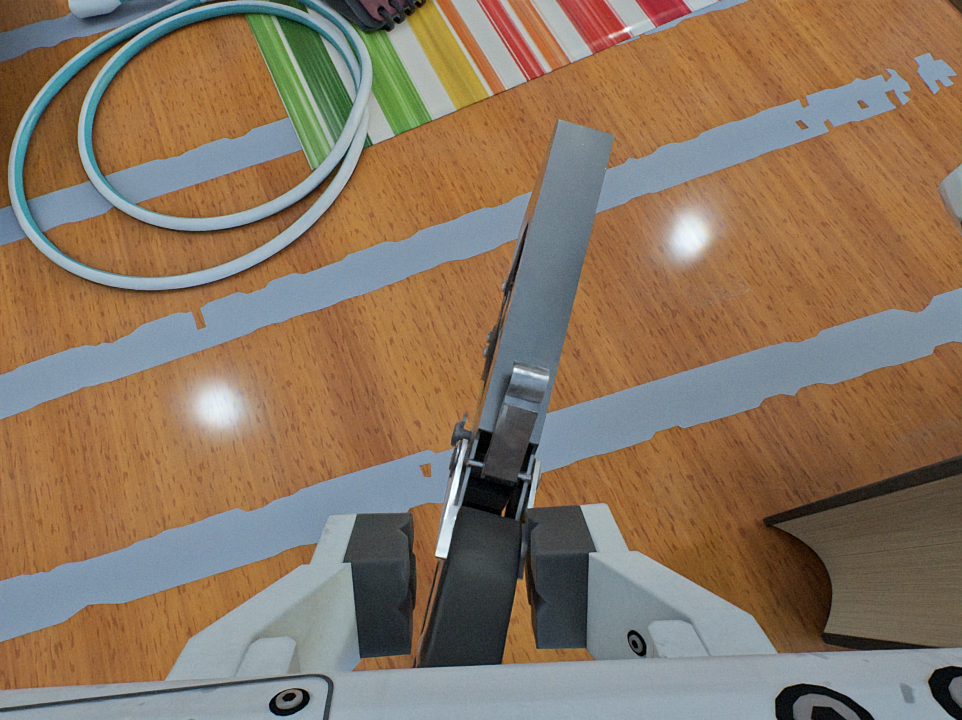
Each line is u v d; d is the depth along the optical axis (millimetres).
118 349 294
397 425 271
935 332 267
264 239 310
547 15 347
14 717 57
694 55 330
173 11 364
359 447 269
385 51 347
